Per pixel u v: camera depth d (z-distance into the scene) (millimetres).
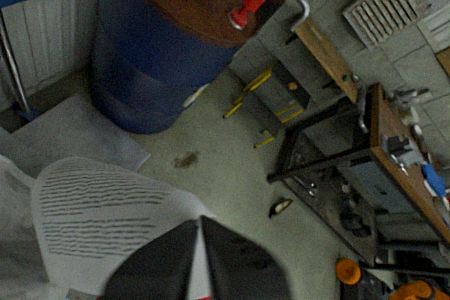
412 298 1651
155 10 648
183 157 1493
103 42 883
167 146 1453
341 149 2171
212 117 1757
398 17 1245
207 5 778
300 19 744
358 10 1292
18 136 971
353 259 2191
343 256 2116
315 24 1522
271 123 1760
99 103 1207
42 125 1034
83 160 247
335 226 1971
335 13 1437
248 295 62
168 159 1426
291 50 1725
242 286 62
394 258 2663
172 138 1493
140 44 766
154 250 81
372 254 2163
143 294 59
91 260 176
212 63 863
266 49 1807
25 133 989
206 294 146
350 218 1989
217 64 893
